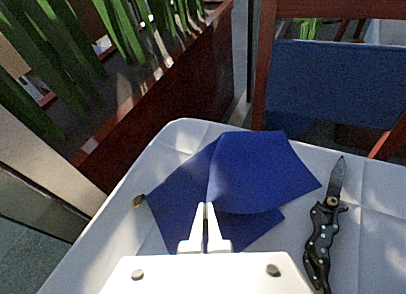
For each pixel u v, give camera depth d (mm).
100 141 578
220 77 1271
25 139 294
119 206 325
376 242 254
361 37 1900
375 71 468
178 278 91
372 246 252
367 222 269
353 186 300
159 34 982
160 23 955
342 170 303
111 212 320
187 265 99
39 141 312
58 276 271
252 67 1326
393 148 577
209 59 1076
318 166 325
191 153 375
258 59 562
